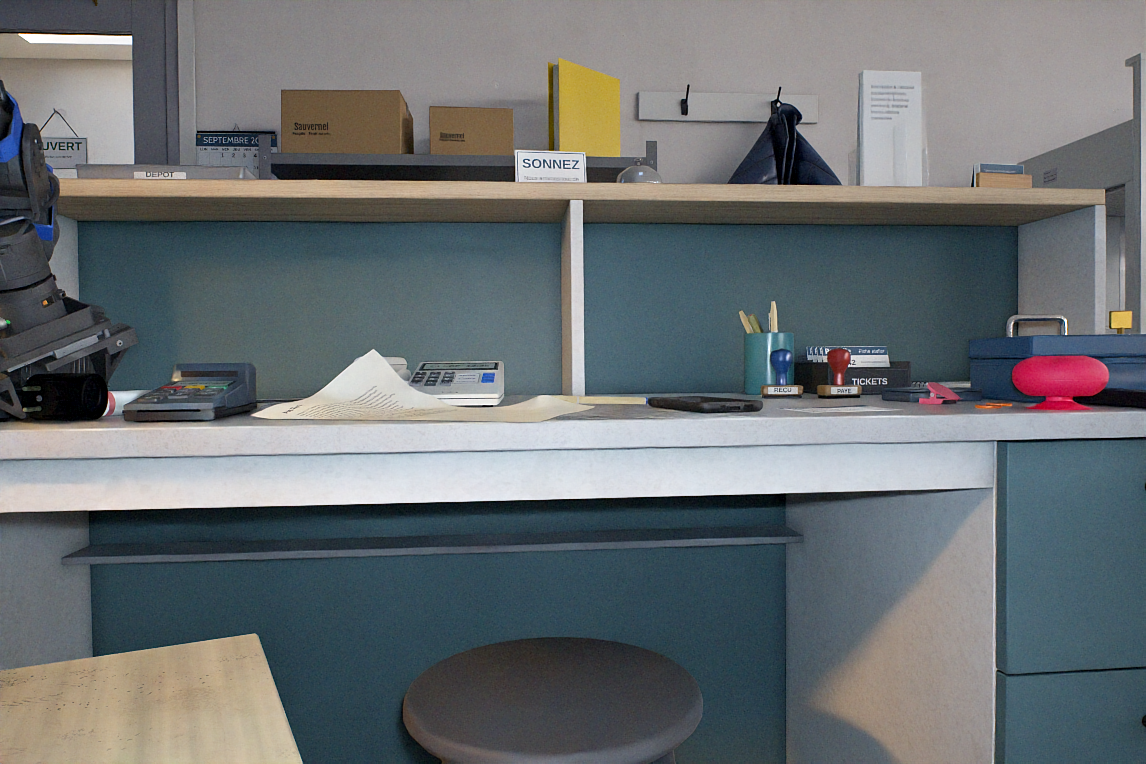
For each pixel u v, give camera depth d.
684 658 1.362
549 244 1.326
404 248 1.305
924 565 0.920
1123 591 0.783
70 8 2.698
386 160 2.418
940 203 1.196
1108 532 0.780
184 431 0.687
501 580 1.331
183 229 1.273
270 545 1.254
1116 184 2.419
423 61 2.805
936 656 0.896
